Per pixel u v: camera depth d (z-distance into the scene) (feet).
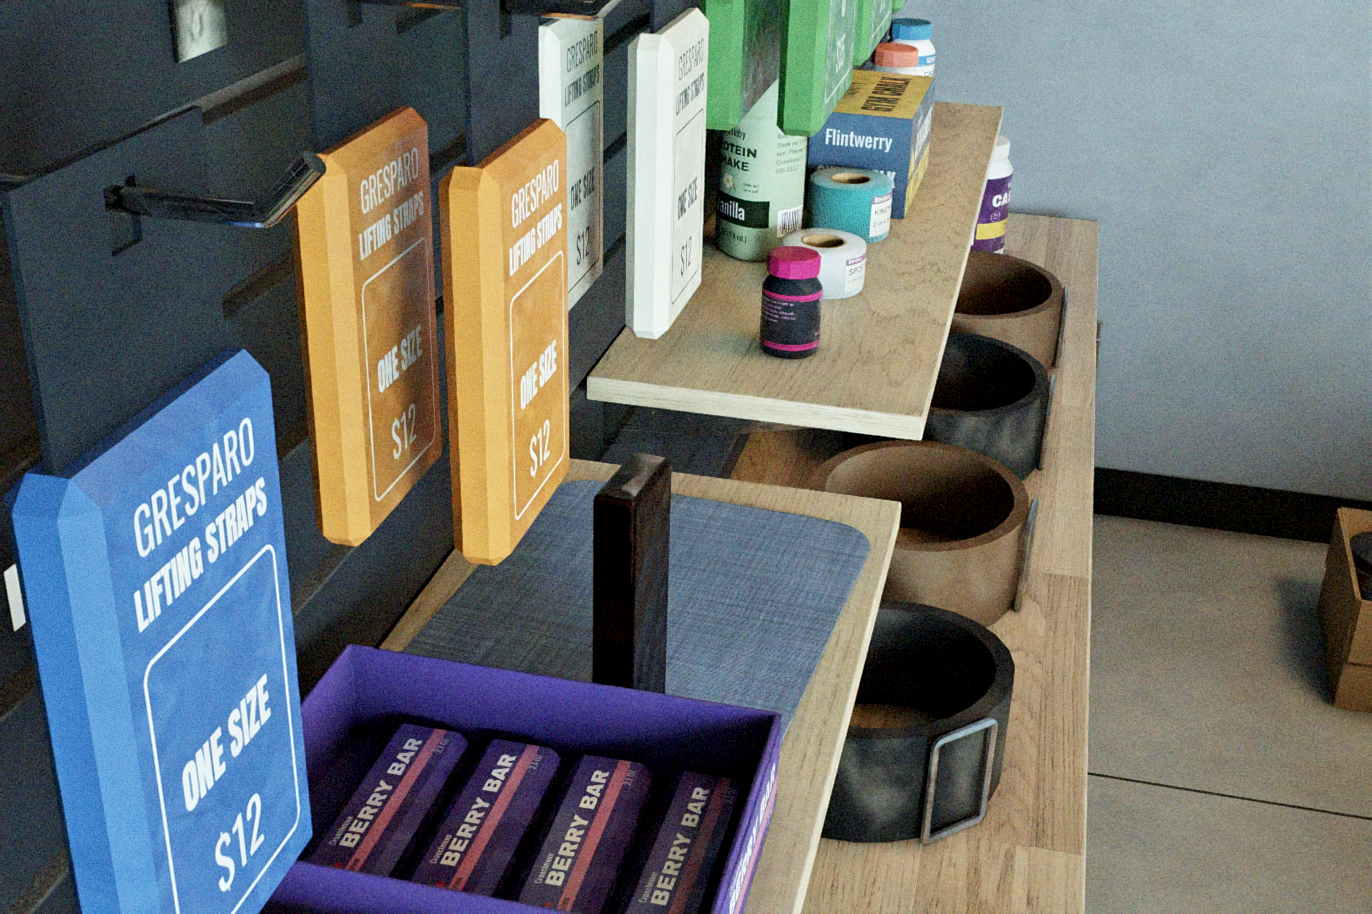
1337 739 8.248
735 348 3.935
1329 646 8.865
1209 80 9.190
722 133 4.456
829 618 2.793
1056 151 9.556
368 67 1.883
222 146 1.975
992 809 4.384
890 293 4.328
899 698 4.801
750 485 3.263
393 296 1.956
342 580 2.509
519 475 1.939
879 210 4.679
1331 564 9.101
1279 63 9.066
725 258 4.551
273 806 1.371
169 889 1.209
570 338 3.590
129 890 1.178
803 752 2.449
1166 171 9.456
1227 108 9.231
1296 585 9.678
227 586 1.240
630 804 2.215
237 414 1.221
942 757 4.170
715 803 2.216
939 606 5.099
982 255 7.685
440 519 2.911
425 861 2.089
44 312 1.022
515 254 1.822
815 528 3.091
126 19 1.739
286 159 2.145
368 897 1.936
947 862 4.179
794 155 4.433
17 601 1.677
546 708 2.341
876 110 4.884
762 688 2.591
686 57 2.526
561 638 2.709
